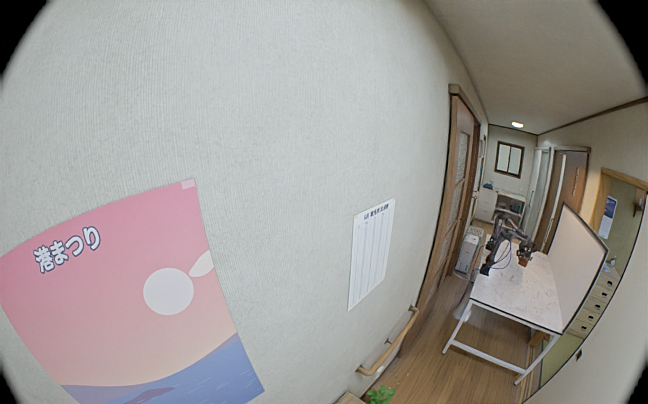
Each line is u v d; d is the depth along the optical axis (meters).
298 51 0.261
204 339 0.280
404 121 0.549
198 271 0.254
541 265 1.491
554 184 1.953
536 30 0.313
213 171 0.239
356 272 0.566
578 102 0.634
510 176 3.866
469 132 1.250
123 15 0.079
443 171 0.998
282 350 0.434
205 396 0.298
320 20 0.262
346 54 0.328
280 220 0.338
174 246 0.222
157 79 0.151
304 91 0.295
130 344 0.187
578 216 0.953
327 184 0.393
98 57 0.086
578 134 1.001
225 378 0.328
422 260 1.119
